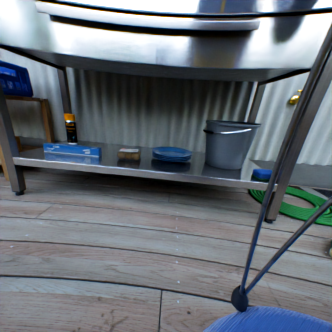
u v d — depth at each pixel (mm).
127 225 818
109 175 1354
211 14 668
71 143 1290
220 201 1102
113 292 542
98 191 1102
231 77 1004
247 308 373
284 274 661
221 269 643
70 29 731
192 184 1312
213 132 968
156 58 732
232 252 721
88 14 682
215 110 1334
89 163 933
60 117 1455
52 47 757
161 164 1011
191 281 590
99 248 685
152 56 731
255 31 683
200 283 587
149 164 994
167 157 1007
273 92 1273
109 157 1061
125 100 1363
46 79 1380
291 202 1179
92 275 586
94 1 686
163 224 843
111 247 696
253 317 346
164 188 1210
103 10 712
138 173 904
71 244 705
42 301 519
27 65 1357
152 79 1315
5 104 880
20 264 619
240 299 348
